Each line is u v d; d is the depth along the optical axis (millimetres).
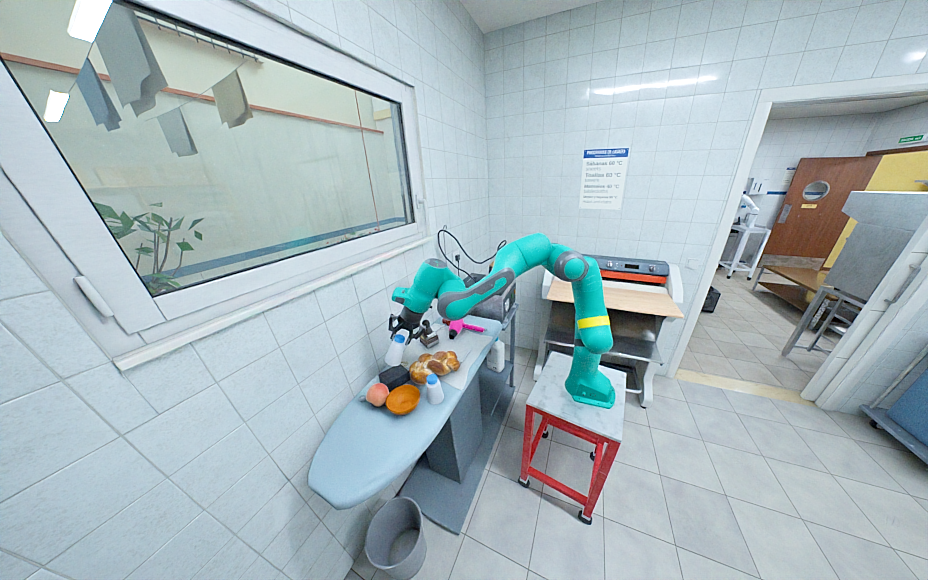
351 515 961
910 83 924
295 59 595
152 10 380
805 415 1525
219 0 451
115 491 392
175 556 471
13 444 302
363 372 965
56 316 327
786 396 1680
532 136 1688
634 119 1412
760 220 4151
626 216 1646
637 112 1392
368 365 986
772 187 3910
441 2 1093
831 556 911
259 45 521
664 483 1240
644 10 1197
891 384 1304
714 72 1184
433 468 1317
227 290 536
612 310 1797
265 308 595
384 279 1023
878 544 926
